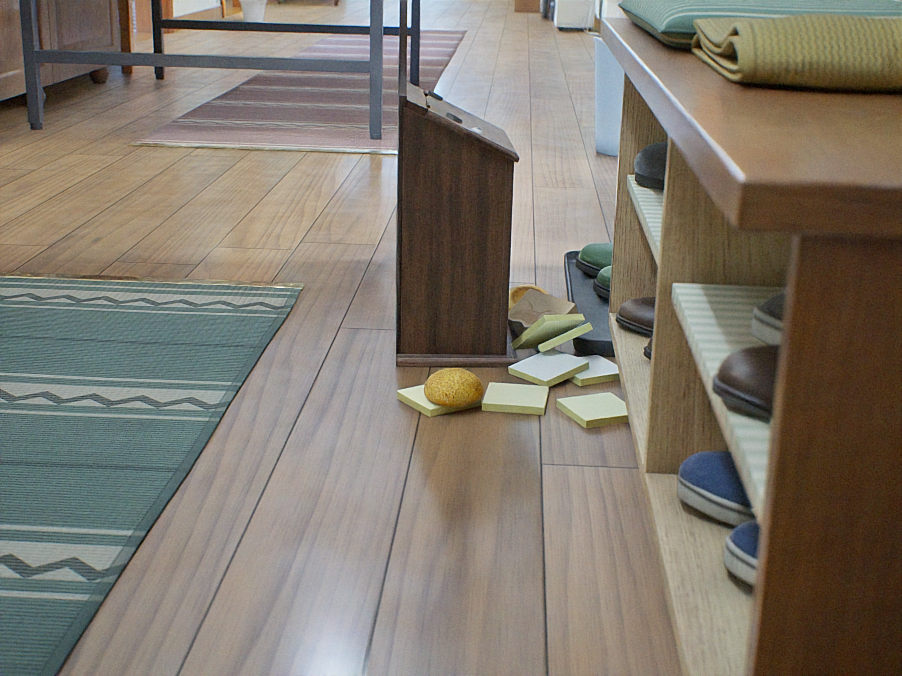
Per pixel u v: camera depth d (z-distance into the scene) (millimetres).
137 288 2024
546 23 8036
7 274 2078
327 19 7894
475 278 1691
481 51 6104
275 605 1104
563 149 3437
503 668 1019
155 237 2371
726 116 763
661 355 1166
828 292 598
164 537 1220
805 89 908
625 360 1515
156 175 2945
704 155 685
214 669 1007
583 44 6621
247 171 3021
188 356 1714
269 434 1472
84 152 3210
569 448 1455
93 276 2079
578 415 1528
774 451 628
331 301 1998
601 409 1548
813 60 883
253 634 1058
